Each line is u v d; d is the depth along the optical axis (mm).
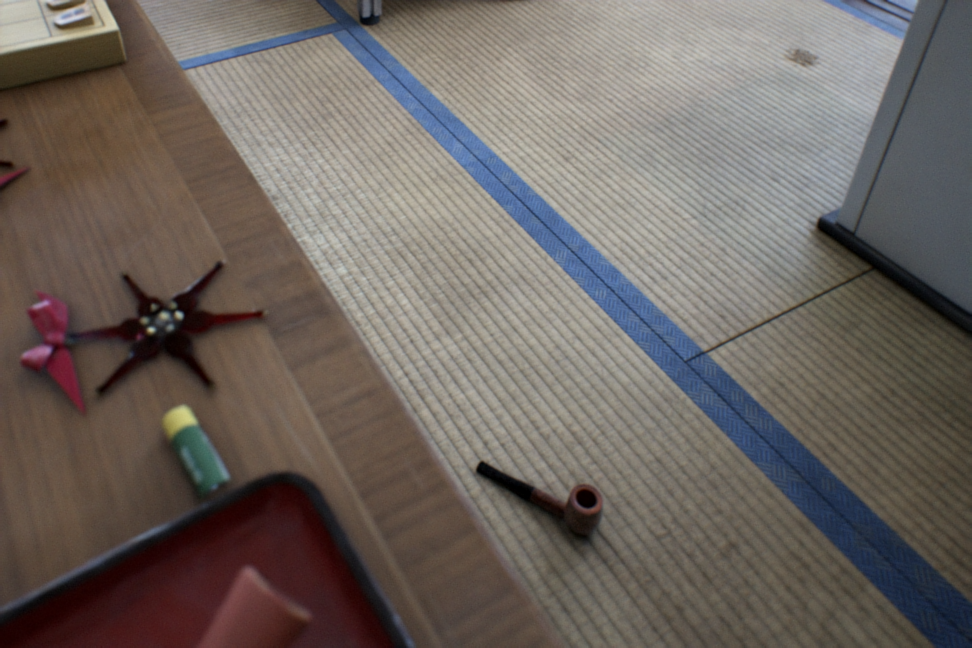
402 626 380
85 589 374
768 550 880
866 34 1724
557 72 1605
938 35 1033
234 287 540
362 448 451
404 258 1208
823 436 986
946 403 1025
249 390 479
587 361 1067
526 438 980
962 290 1103
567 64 1628
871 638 817
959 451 974
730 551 878
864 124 1477
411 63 1628
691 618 826
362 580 372
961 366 1068
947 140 1061
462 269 1192
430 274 1184
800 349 1086
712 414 1007
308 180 1345
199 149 655
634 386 1038
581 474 945
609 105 1519
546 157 1397
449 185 1338
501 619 383
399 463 444
